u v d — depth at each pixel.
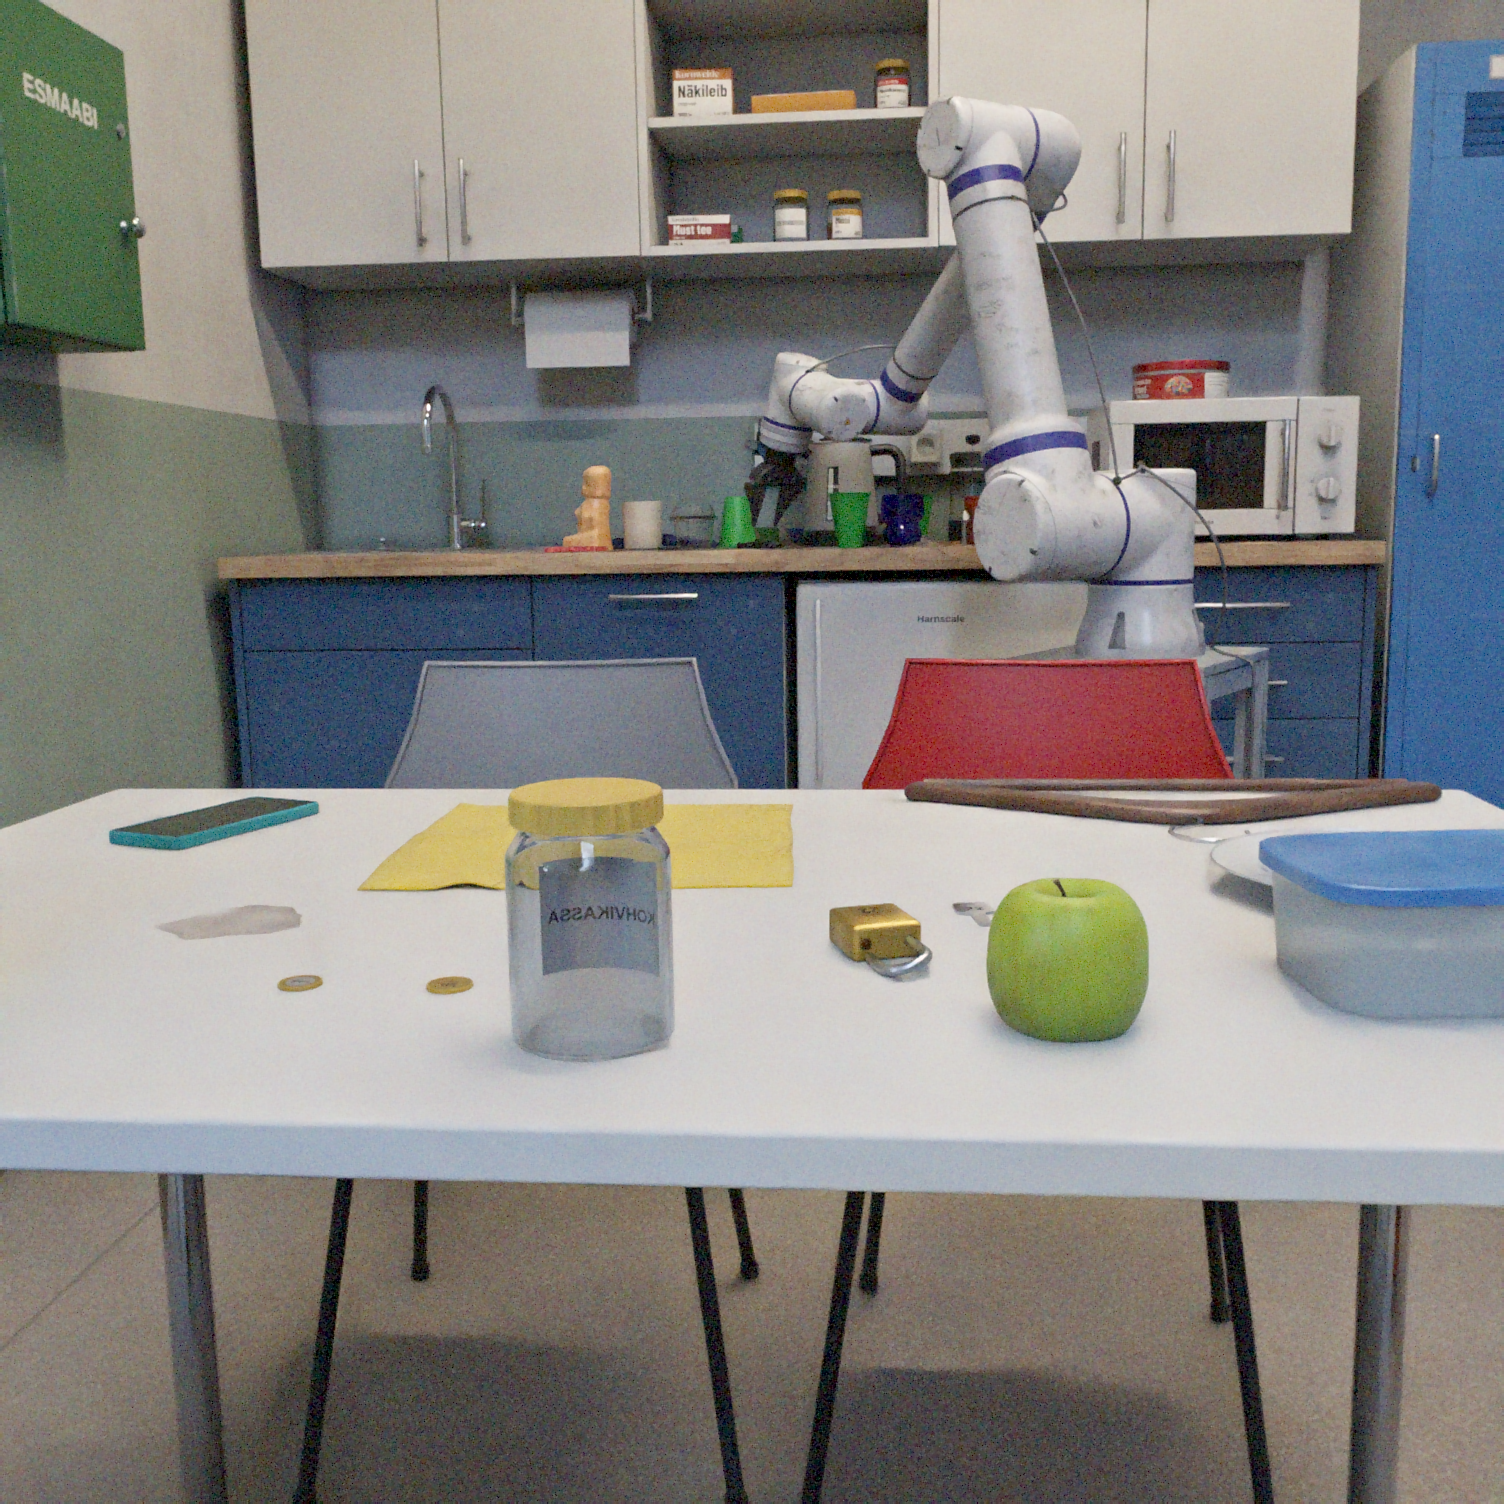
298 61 3.044
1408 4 3.146
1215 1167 0.572
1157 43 2.892
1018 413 2.205
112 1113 0.615
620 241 3.040
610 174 3.022
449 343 3.434
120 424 2.630
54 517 2.424
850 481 3.040
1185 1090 0.621
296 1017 0.731
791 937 0.857
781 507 2.936
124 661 2.642
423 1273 1.937
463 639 2.938
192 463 2.897
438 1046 0.687
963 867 1.021
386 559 2.887
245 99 3.136
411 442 3.476
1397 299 2.798
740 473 3.419
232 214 3.073
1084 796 1.196
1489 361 2.760
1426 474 2.799
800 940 0.851
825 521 3.050
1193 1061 0.654
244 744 3.011
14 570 2.314
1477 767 2.871
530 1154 0.596
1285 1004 0.727
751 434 3.403
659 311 3.381
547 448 3.450
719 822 1.182
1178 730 1.695
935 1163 0.582
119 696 2.625
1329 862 0.745
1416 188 2.726
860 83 3.236
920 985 0.766
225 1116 0.610
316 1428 1.483
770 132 3.068
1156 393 2.919
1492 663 2.840
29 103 2.090
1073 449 2.185
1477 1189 0.564
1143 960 0.681
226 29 3.047
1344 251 3.130
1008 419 2.214
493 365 3.432
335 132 3.059
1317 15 2.859
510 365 3.429
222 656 3.024
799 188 3.281
